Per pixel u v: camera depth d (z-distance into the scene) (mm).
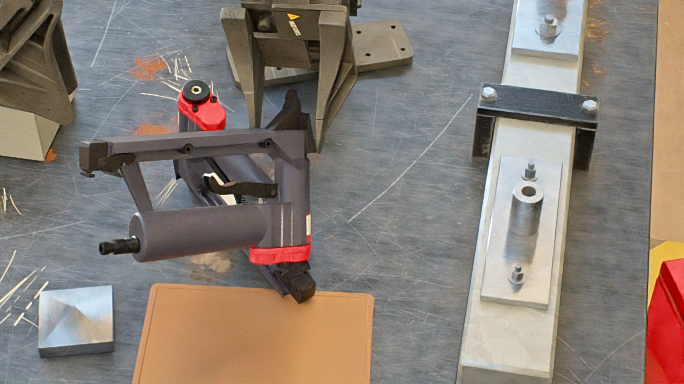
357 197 1388
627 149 1439
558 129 1372
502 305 1214
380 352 1253
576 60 1441
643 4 1608
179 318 1276
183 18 1583
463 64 1531
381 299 1296
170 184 1398
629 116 1474
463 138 1448
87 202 1380
